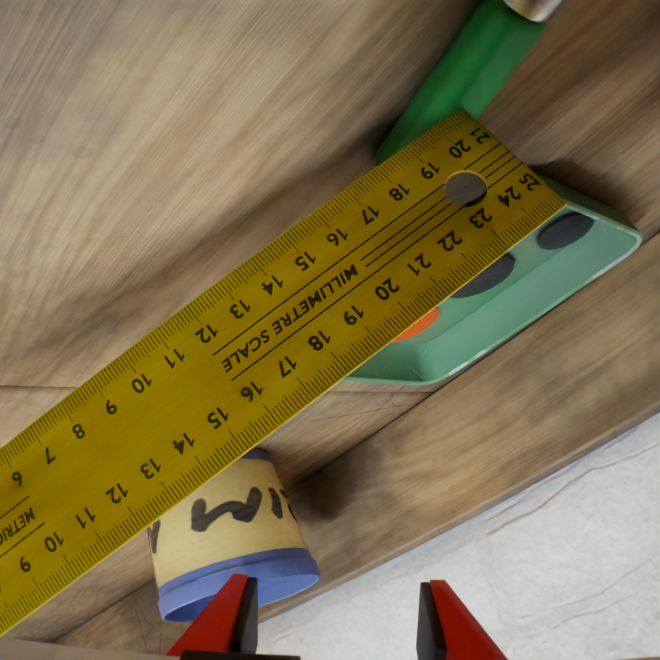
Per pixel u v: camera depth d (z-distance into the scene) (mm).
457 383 466
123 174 232
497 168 218
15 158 210
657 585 389
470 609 476
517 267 359
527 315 377
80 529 195
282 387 203
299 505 559
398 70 228
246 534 431
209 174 245
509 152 220
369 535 509
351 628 548
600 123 282
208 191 252
